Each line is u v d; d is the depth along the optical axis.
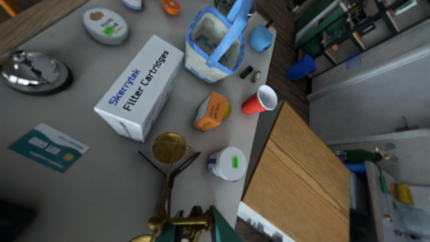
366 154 1.262
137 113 0.174
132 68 0.185
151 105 0.184
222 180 0.390
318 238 0.669
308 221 0.667
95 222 0.250
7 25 0.262
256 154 0.674
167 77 0.206
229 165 0.310
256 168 0.599
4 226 0.174
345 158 1.400
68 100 0.276
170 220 0.083
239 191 0.407
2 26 0.258
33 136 0.241
